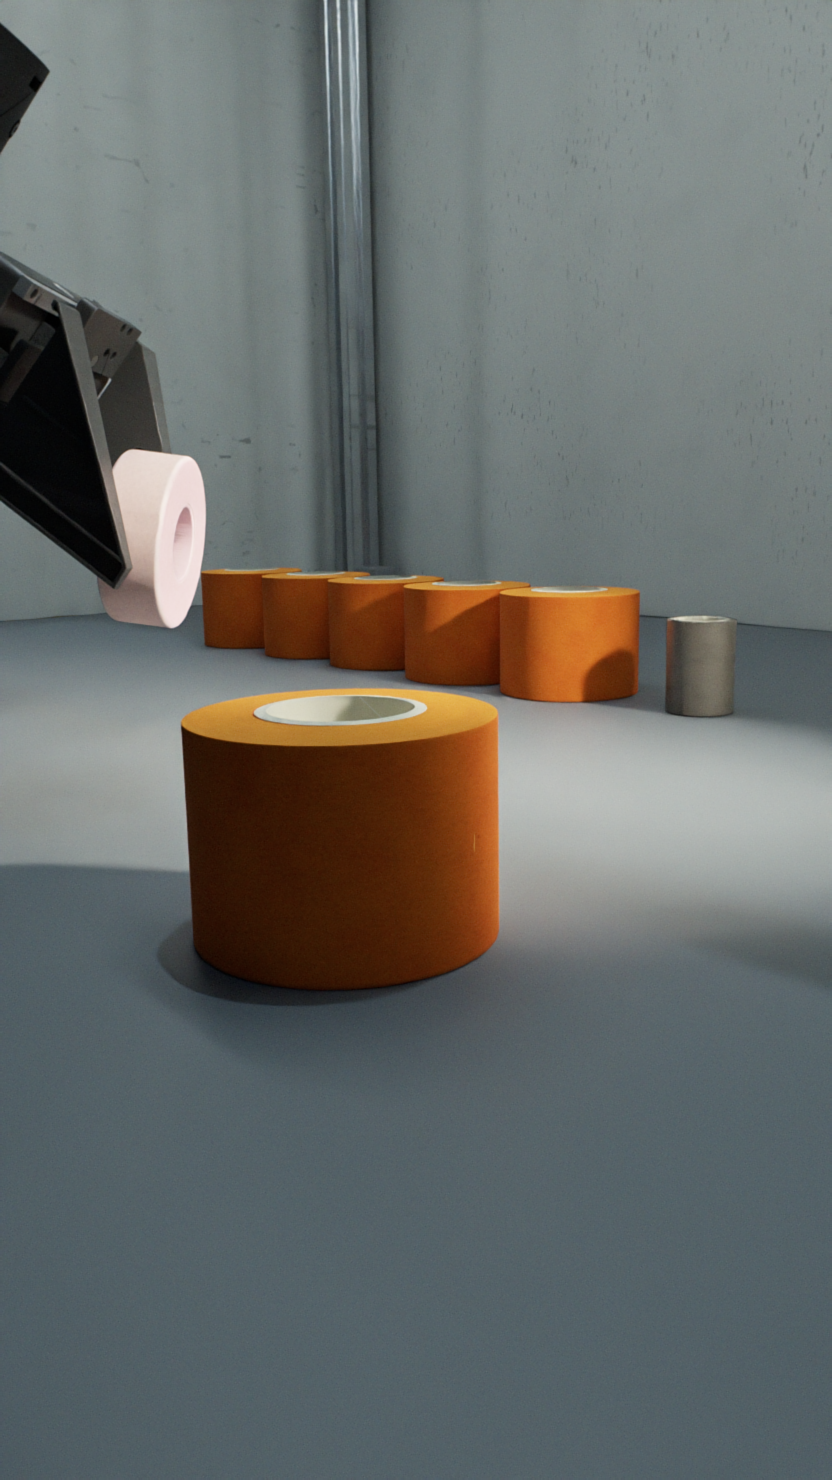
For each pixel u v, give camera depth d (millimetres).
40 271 1206
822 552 1002
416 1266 182
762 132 995
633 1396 155
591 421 1183
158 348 1301
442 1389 156
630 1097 231
